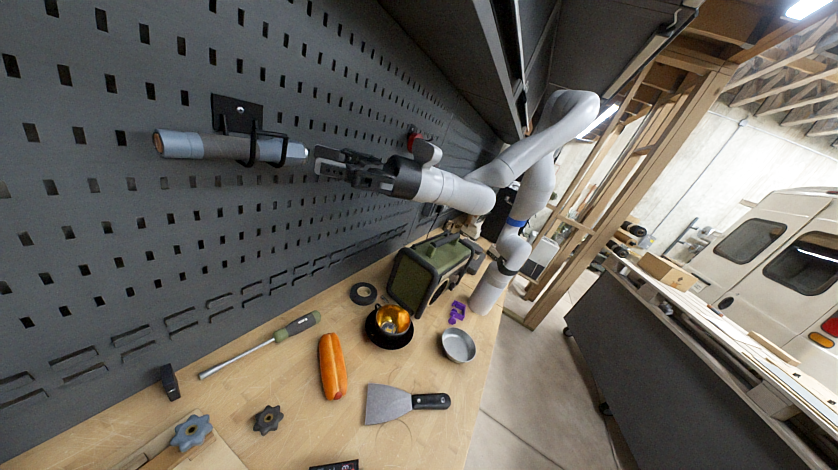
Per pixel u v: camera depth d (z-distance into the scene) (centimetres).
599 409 164.0
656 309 146.4
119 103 17.8
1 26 11.3
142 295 25.8
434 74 56.8
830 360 139.5
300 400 38.2
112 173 19.3
